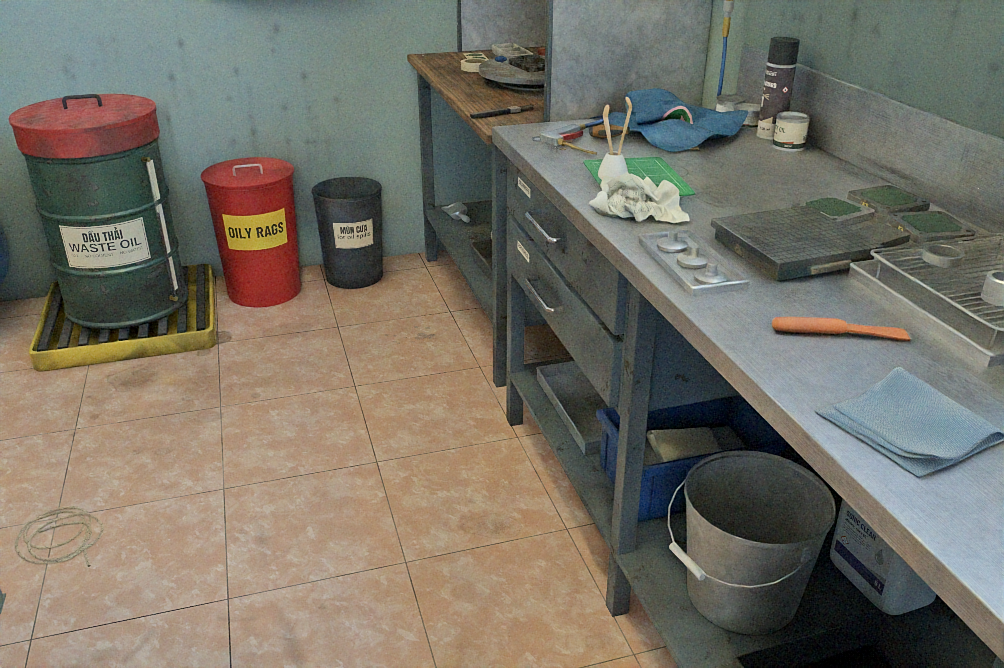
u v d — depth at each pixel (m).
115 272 2.803
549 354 2.908
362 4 3.116
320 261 3.521
